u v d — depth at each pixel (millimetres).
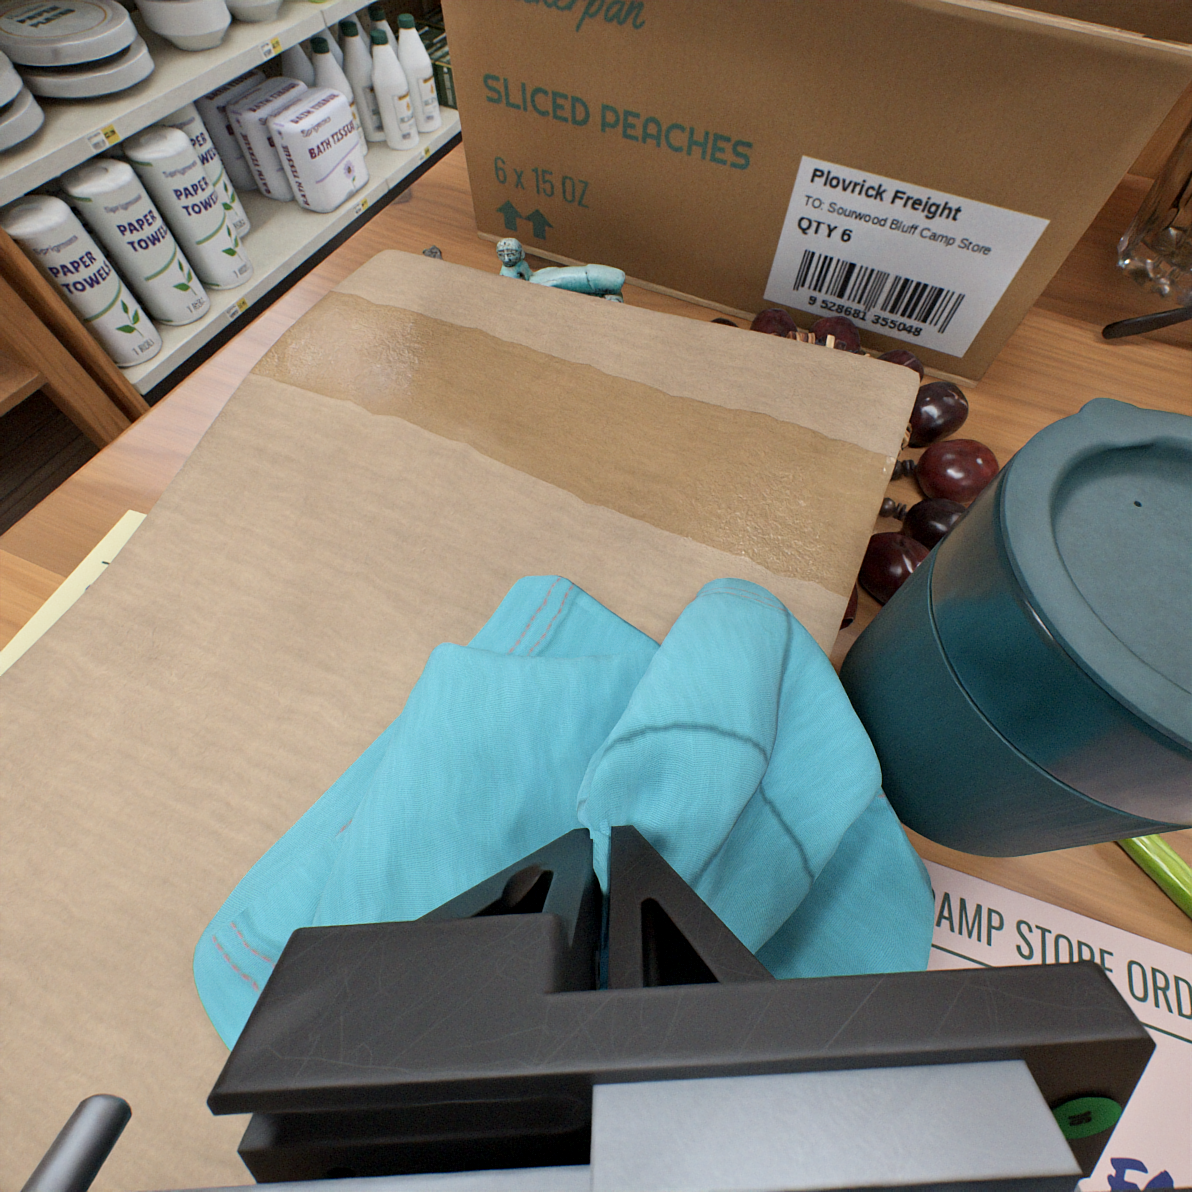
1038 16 175
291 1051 59
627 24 212
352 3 1436
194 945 145
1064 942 160
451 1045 58
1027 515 105
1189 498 118
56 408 1337
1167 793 96
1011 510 106
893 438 193
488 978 64
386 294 233
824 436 194
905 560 193
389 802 136
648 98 227
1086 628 94
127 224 1128
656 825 122
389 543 189
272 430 203
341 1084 56
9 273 1007
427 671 150
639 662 162
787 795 145
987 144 201
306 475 197
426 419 199
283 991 64
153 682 175
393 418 198
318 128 1423
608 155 249
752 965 89
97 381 1212
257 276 1407
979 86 190
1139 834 117
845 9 188
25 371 1067
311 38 1590
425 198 320
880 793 154
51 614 189
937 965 155
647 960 106
